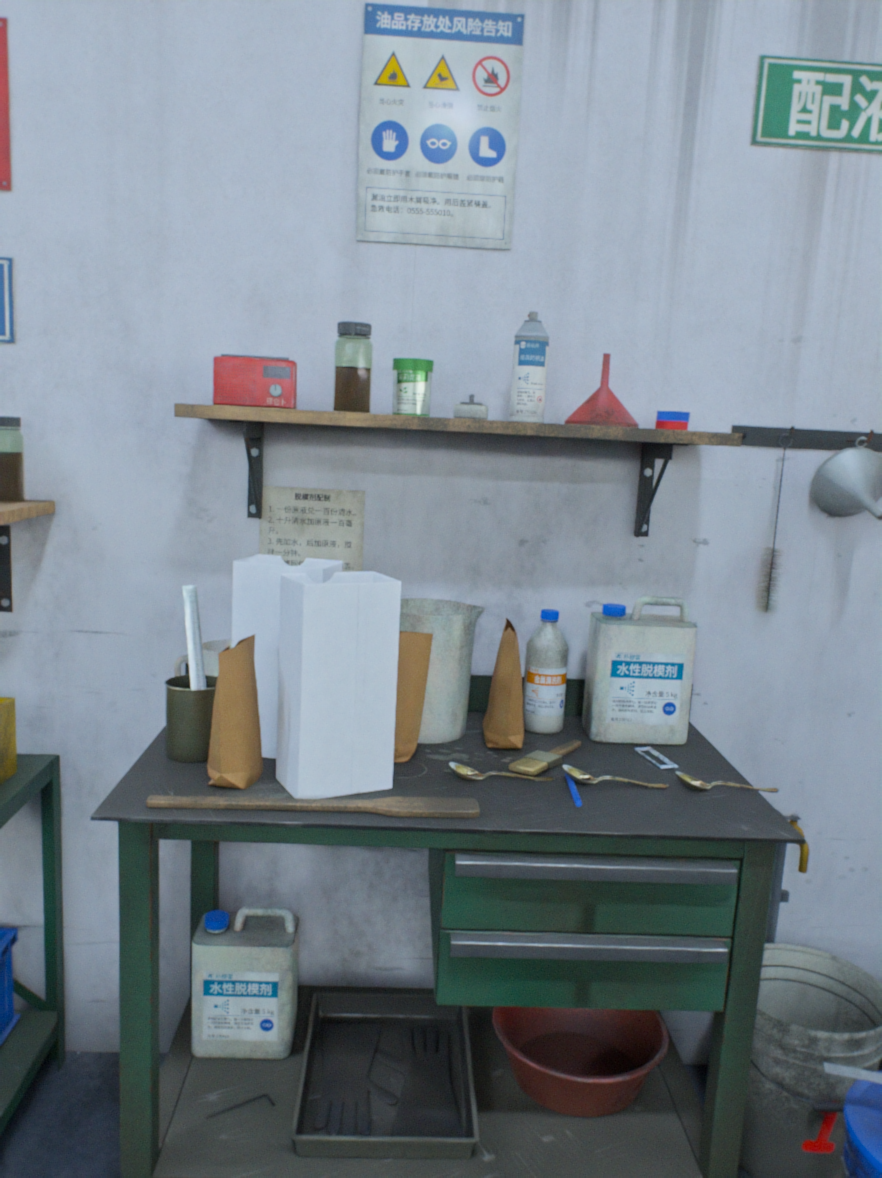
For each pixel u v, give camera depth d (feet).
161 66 5.781
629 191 6.013
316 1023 6.228
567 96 5.901
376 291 6.059
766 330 6.197
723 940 4.856
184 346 6.072
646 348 6.187
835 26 5.891
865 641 6.592
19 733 6.471
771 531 6.431
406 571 6.381
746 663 6.586
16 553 6.259
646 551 6.421
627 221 6.044
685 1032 7.067
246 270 6.006
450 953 4.712
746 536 6.430
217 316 6.047
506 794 5.052
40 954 6.758
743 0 5.844
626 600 6.475
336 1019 6.354
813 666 6.609
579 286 6.102
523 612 6.461
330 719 4.801
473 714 6.467
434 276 6.057
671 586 6.470
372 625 4.821
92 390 6.097
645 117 5.940
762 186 6.039
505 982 4.849
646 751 5.880
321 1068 5.860
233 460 6.208
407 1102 5.568
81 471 6.183
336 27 5.781
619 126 5.943
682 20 5.850
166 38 5.755
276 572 5.221
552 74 5.875
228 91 5.820
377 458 6.242
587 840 4.731
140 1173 4.959
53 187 5.876
